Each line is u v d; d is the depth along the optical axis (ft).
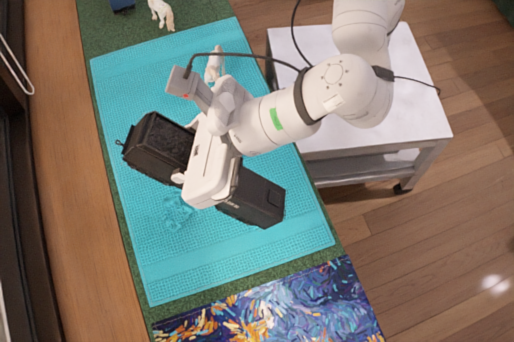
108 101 3.284
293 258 2.784
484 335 4.339
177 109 3.260
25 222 2.779
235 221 2.885
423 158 4.222
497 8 6.630
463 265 4.697
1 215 2.793
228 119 1.815
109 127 3.181
